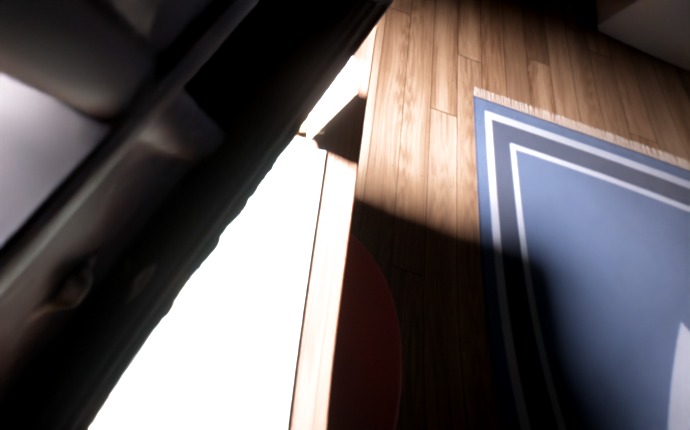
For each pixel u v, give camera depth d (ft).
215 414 1.347
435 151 5.398
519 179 5.514
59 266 0.387
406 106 5.609
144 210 0.498
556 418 4.413
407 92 5.721
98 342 0.523
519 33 6.839
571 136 6.079
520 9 7.125
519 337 4.612
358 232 4.664
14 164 0.293
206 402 1.352
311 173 1.759
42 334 0.455
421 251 4.748
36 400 0.509
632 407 4.674
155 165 0.442
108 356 0.524
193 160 0.532
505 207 5.269
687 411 4.828
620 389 4.706
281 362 1.437
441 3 6.715
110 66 0.259
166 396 1.336
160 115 0.354
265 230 1.609
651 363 4.915
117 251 0.503
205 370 1.379
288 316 1.499
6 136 0.300
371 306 2.434
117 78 0.273
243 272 1.525
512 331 4.617
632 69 7.102
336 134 1.883
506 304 4.724
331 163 1.813
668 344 5.062
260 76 0.638
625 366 4.817
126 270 0.546
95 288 0.515
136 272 0.545
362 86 2.040
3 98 0.310
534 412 4.372
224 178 0.588
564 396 4.512
